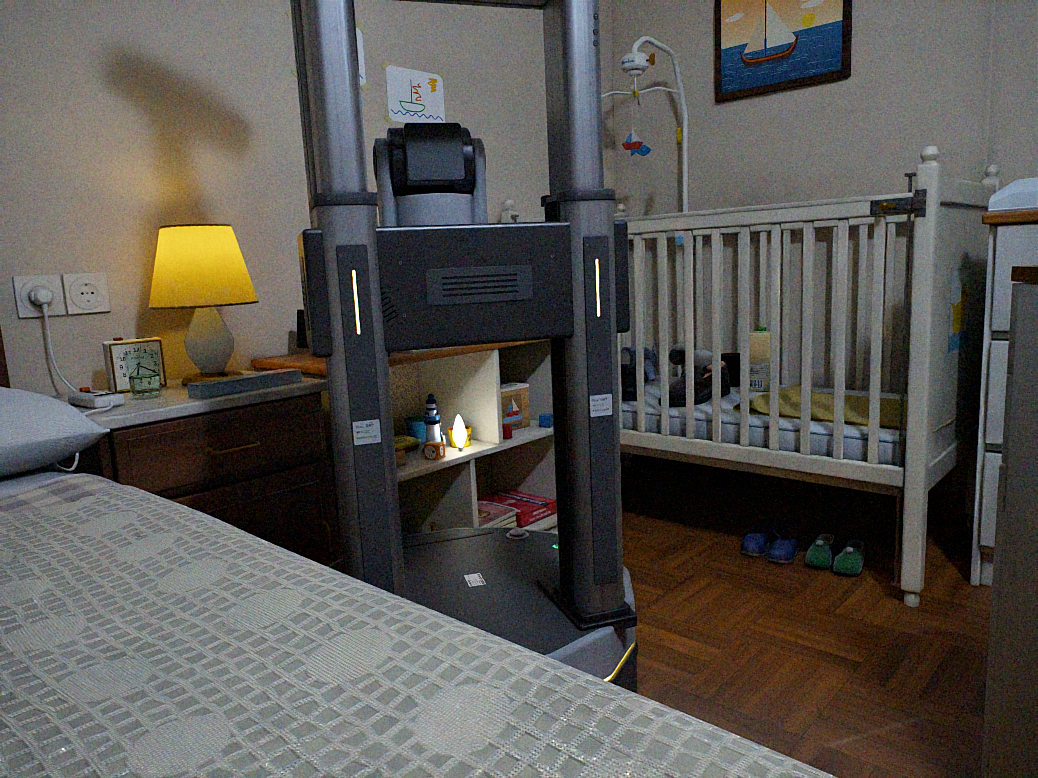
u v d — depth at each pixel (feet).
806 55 7.643
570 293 3.611
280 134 6.039
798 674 4.811
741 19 8.031
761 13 7.880
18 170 4.736
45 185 4.852
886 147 7.327
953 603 5.658
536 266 3.536
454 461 6.183
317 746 1.338
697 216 6.311
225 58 5.661
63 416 3.437
